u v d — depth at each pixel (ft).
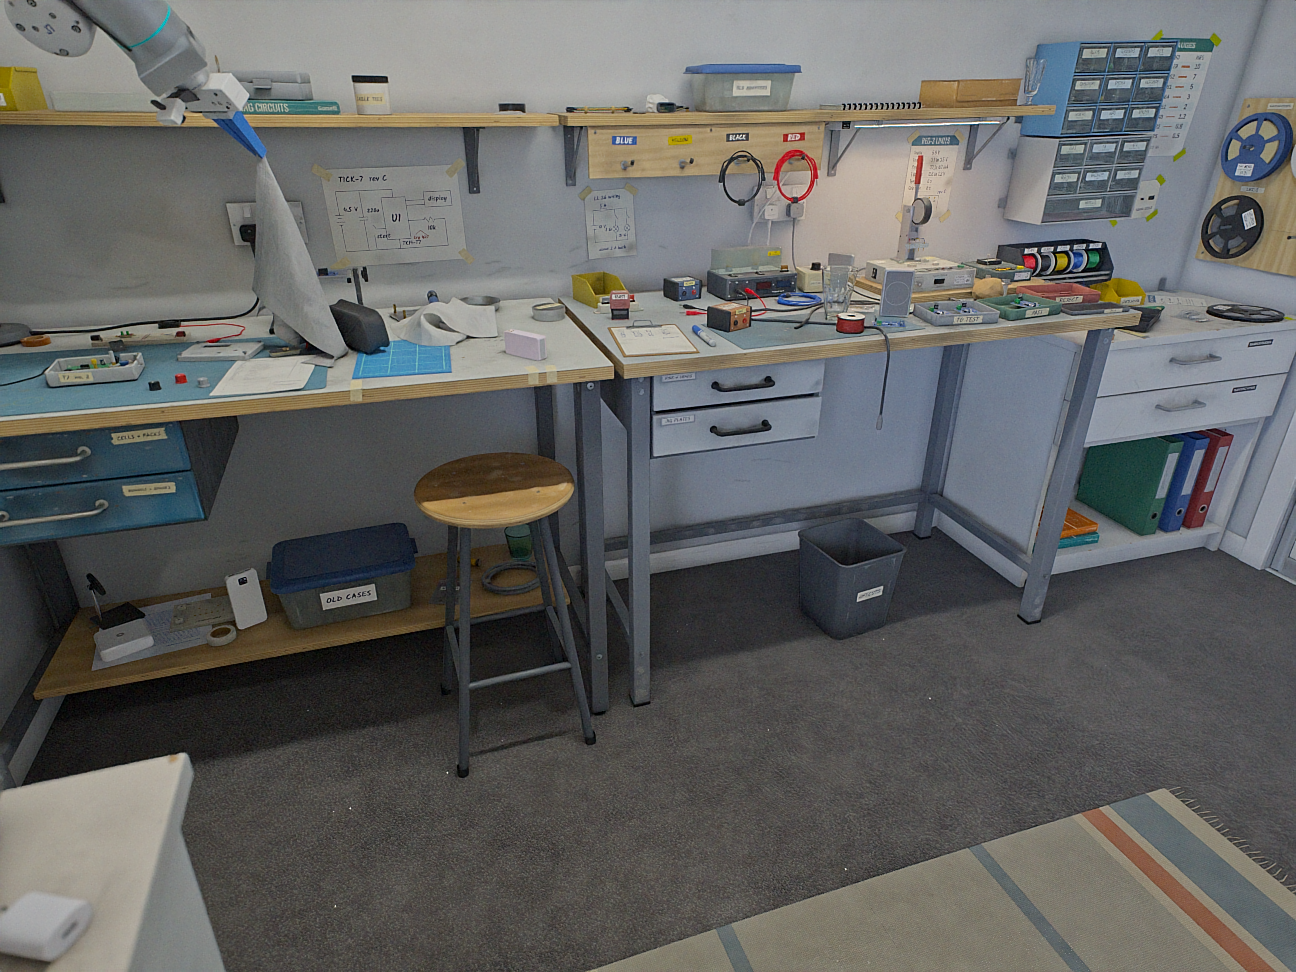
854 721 6.440
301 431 6.776
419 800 5.741
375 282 6.465
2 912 2.134
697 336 5.767
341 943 4.808
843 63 6.858
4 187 5.554
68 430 4.410
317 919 4.945
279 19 5.606
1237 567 8.519
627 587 8.167
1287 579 8.301
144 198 5.798
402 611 6.605
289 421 6.714
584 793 5.787
